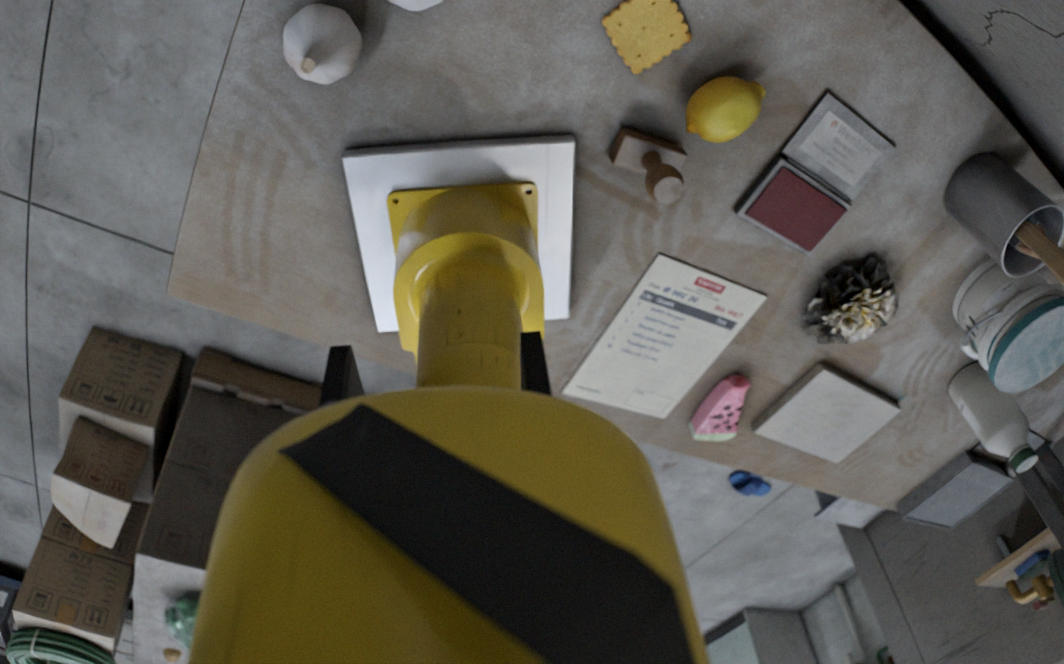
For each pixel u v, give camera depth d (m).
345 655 0.061
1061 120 0.449
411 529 0.067
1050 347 0.610
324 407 0.096
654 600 0.054
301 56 0.412
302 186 0.531
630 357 0.705
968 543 1.610
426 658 0.061
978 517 1.611
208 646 0.069
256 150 0.504
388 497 0.072
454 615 0.065
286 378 1.825
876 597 1.829
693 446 0.834
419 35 0.458
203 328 1.699
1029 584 1.392
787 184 0.560
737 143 0.544
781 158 0.547
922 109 0.530
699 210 0.588
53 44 1.132
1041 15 0.293
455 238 0.477
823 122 0.530
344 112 0.492
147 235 1.483
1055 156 0.593
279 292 0.603
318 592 0.068
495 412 0.090
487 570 0.059
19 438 1.934
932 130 0.546
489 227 0.486
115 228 1.456
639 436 0.806
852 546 1.990
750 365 0.739
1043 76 0.388
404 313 0.519
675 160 0.526
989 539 1.553
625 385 0.735
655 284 0.640
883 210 0.606
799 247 0.614
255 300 0.606
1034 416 0.921
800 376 0.764
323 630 0.064
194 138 1.336
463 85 0.489
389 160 0.508
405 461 0.077
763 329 0.701
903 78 0.508
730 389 0.730
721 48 0.484
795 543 2.943
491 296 0.457
